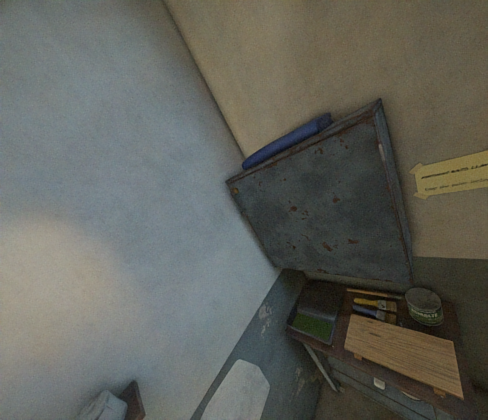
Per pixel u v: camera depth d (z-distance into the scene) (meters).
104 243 0.580
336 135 0.503
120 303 0.591
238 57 0.785
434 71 0.501
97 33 0.635
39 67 0.524
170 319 0.693
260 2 0.635
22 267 0.460
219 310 0.849
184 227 0.776
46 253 0.491
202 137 0.897
